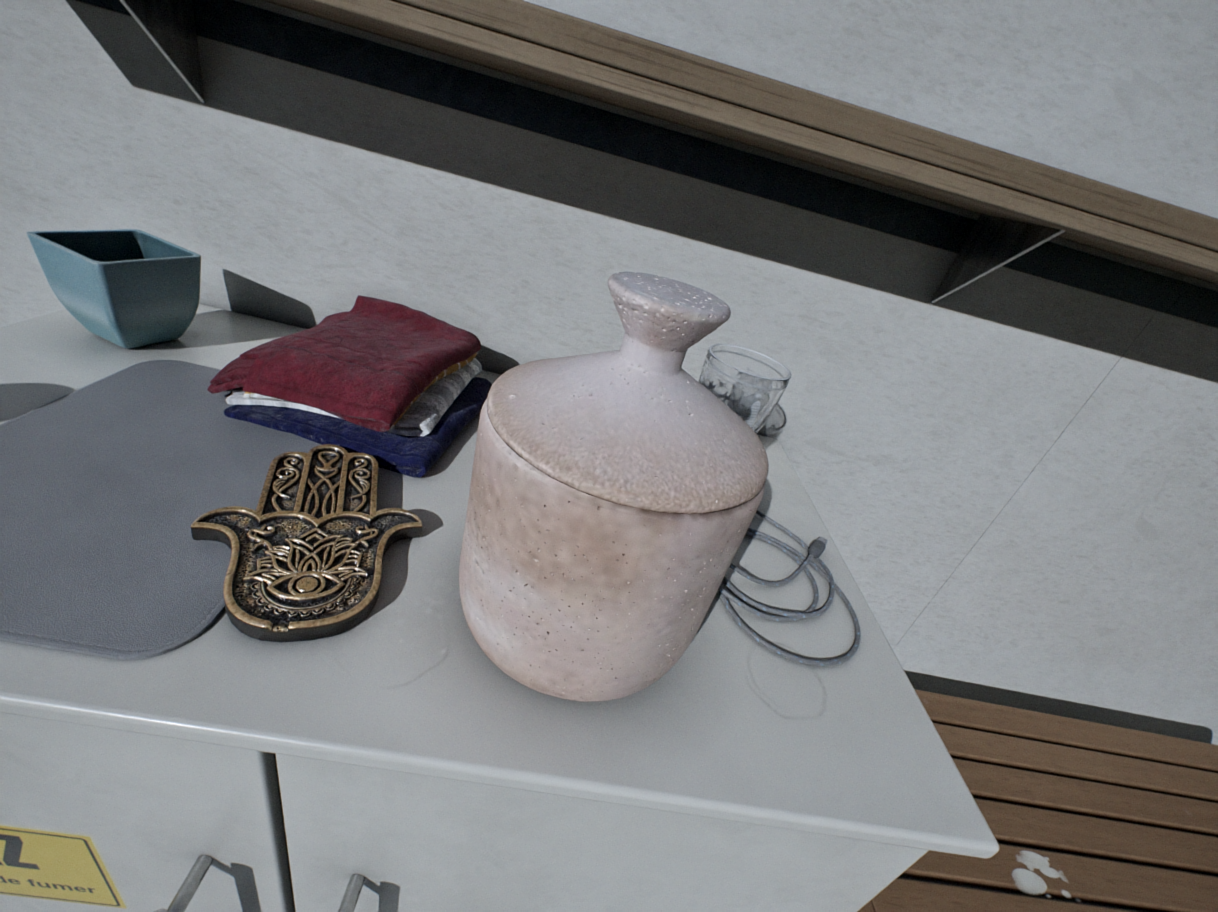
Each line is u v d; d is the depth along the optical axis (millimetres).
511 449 240
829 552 495
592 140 529
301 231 578
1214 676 925
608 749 282
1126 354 634
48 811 311
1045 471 718
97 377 447
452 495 430
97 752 279
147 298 476
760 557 461
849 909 362
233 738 246
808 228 568
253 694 261
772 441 681
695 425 249
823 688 354
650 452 232
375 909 374
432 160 541
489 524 259
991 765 728
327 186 555
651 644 270
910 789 306
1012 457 708
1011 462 712
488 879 347
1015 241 502
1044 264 582
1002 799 694
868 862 327
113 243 503
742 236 573
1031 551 789
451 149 536
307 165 545
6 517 309
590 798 268
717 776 284
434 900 365
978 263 543
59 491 334
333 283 606
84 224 578
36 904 379
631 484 221
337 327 504
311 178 551
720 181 546
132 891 365
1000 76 499
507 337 635
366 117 523
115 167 549
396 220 571
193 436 409
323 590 310
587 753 277
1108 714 984
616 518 222
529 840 319
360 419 425
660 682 326
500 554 258
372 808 303
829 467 720
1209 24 477
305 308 621
